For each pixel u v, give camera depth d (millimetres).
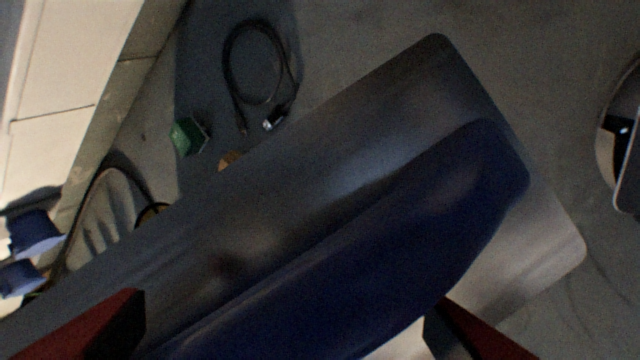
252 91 443
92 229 769
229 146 487
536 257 149
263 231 152
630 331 297
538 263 149
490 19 295
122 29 359
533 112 297
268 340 81
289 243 152
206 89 482
